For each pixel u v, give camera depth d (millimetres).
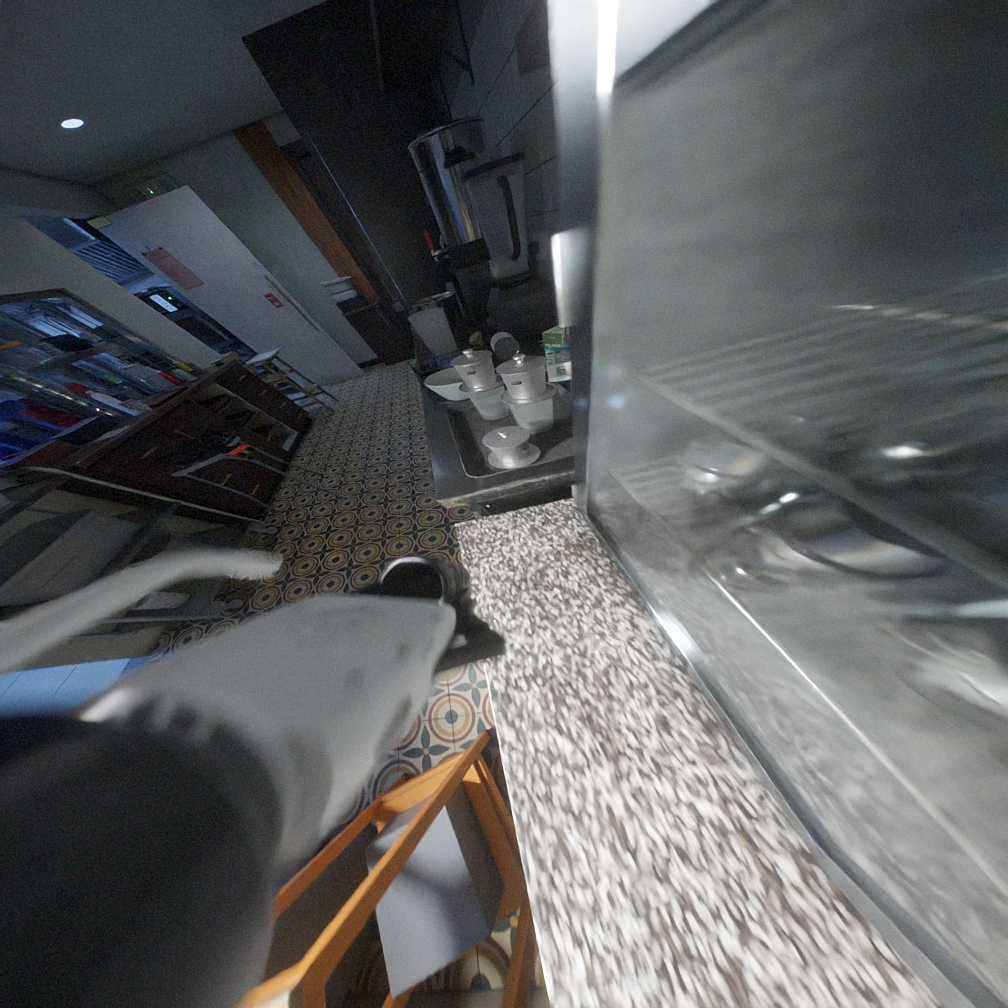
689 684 251
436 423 602
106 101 1457
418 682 102
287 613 134
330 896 586
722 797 203
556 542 386
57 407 1522
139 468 1361
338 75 1000
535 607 330
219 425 1872
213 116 1832
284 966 483
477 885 515
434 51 867
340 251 2763
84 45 1157
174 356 2146
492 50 652
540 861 202
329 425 2770
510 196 548
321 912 561
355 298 2965
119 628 1231
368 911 349
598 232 85
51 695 1274
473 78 787
